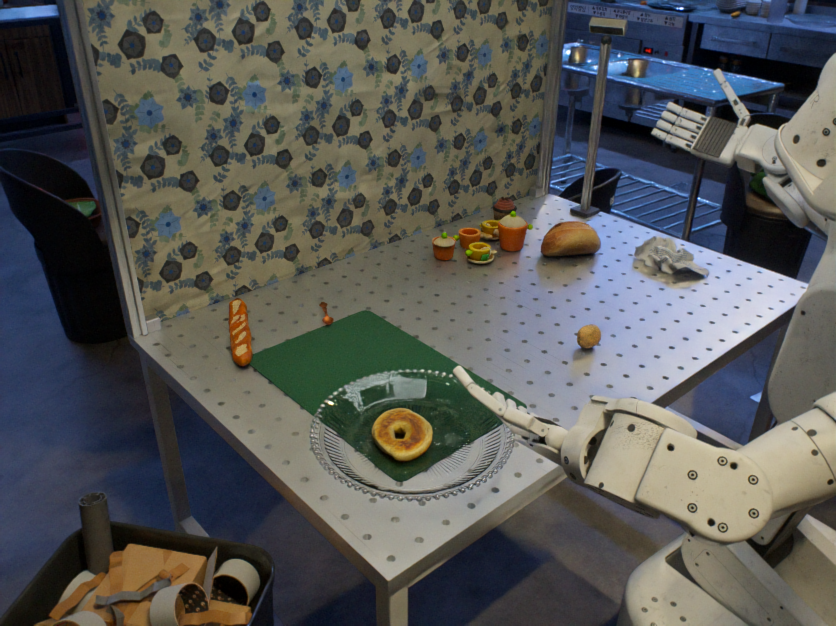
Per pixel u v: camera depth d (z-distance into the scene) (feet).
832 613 4.493
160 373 4.853
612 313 5.302
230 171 5.050
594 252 6.086
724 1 14.954
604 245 6.310
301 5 4.934
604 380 4.579
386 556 3.360
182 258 5.058
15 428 7.826
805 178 2.724
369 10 5.298
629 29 15.977
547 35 6.622
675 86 10.497
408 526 3.519
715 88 10.417
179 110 4.654
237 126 4.958
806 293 3.460
